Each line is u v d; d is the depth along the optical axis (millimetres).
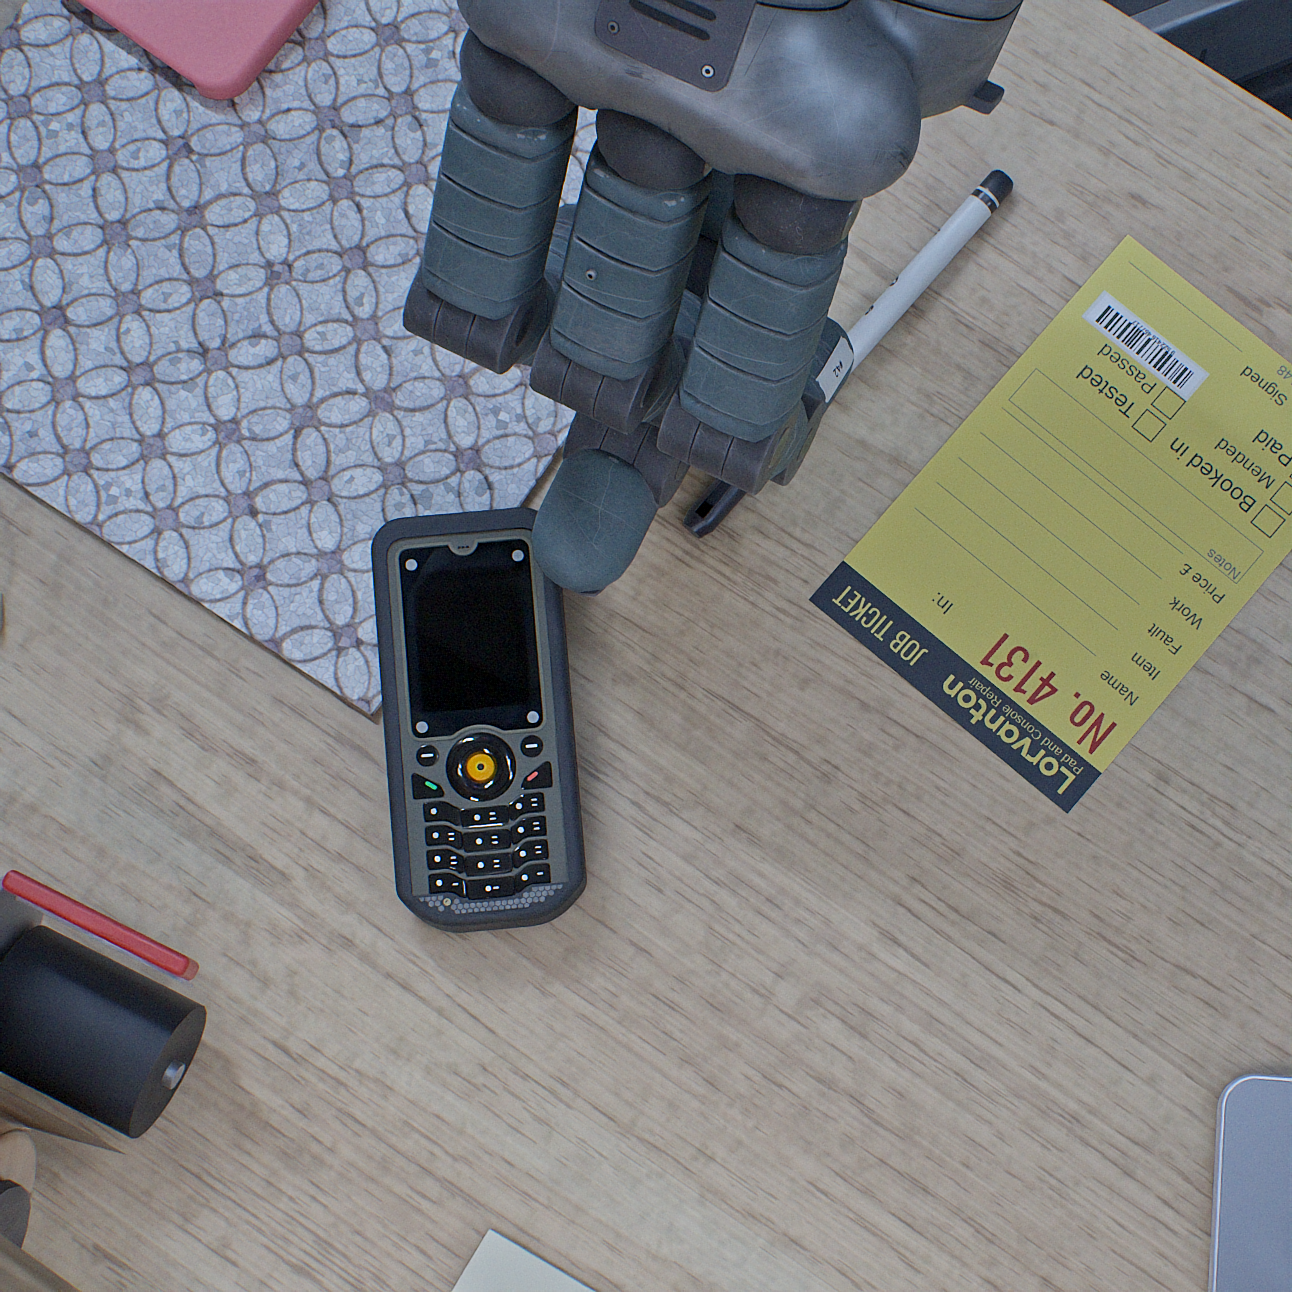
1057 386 975
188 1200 929
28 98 991
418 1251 926
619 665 959
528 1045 937
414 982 941
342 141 988
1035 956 942
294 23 991
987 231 986
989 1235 926
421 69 993
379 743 955
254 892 946
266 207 984
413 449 969
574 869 925
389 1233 927
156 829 950
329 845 949
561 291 807
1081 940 943
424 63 993
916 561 965
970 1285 923
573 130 790
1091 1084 934
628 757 954
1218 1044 937
